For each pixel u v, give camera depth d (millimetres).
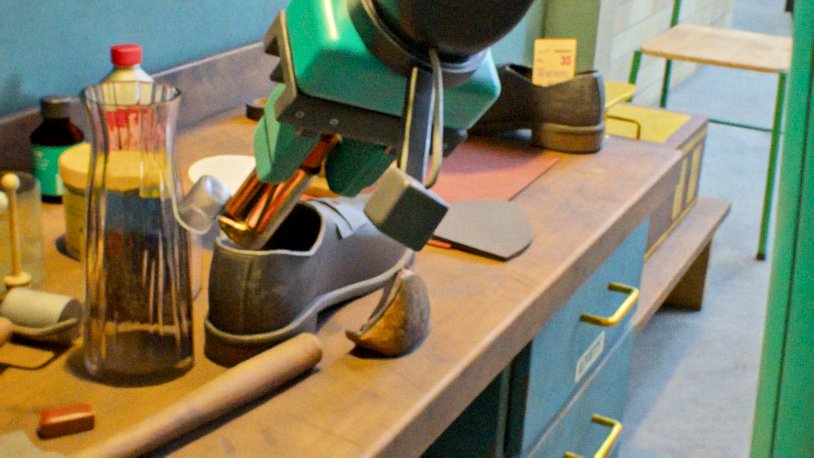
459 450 1139
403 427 790
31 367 836
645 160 1371
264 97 1484
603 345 1340
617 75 3573
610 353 1384
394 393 825
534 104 1384
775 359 202
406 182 458
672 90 4267
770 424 203
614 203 1224
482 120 1424
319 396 816
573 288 1096
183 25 1399
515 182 1261
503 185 1250
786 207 200
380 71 507
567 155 1376
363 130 541
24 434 717
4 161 1157
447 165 1306
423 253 1071
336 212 948
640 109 2338
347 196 598
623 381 1474
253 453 744
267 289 831
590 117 1368
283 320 850
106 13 1273
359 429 777
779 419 199
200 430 767
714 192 3202
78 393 804
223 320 839
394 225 460
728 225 2962
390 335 866
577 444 1326
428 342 902
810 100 191
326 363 862
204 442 753
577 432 1314
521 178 1275
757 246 2834
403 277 862
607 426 1356
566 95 1363
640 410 2058
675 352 2278
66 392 805
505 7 499
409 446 805
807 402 191
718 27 4768
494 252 1062
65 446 741
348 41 497
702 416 2049
